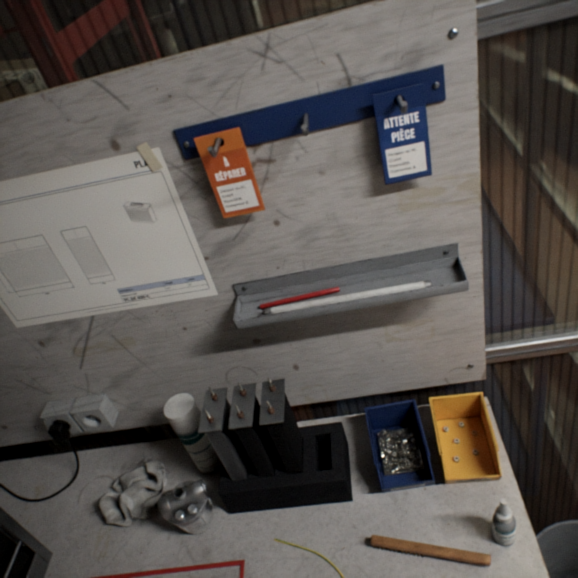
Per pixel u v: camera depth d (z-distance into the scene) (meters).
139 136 0.786
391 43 0.696
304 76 0.726
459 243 0.892
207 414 0.926
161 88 0.740
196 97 0.747
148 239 0.902
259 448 0.964
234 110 0.758
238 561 0.985
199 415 1.072
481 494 0.973
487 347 1.075
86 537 1.106
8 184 0.841
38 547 1.058
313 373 1.105
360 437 1.129
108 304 0.997
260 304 0.950
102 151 0.802
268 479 1.014
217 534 1.039
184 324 1.026
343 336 1.035
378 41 0.695
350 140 0.782
